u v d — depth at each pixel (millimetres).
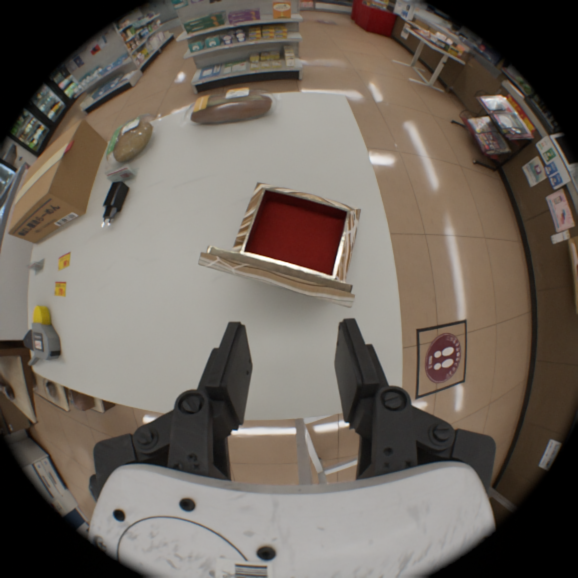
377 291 290
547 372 690
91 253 304
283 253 270
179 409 58
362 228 300
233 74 1085
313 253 270
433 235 1068
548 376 667
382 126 1157
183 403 61
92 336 288
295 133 320
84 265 302
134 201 312
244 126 324
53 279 301
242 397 85
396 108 1186
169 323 289
